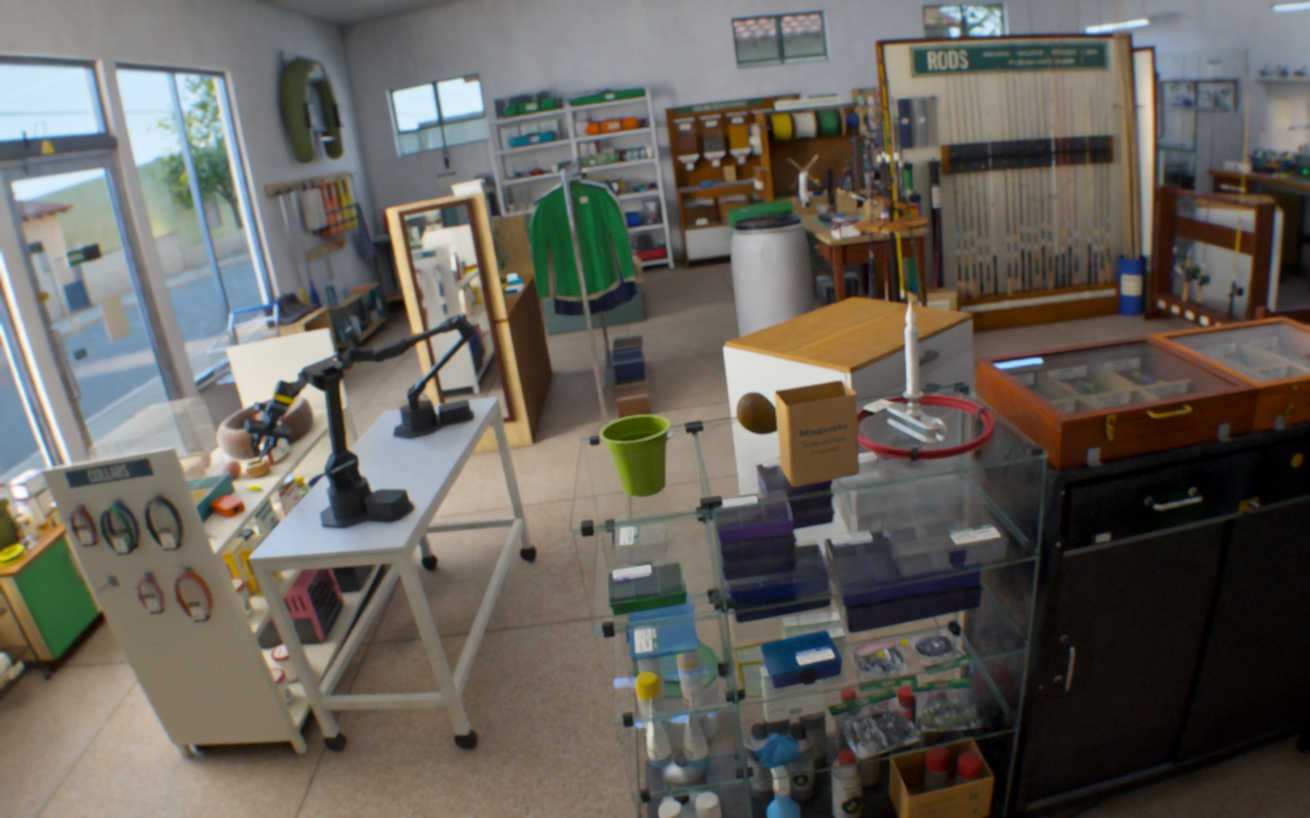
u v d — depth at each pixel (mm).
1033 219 5161
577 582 3003
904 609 1519
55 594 2716
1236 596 1420
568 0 8137
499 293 4081
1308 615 1467
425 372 4206
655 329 6417
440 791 2035
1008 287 5242
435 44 8193
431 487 2242
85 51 3653
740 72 8562
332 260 7376
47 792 2034
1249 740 1593
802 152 6840
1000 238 5198
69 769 2142
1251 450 1272
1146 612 1423
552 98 8119
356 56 8156
